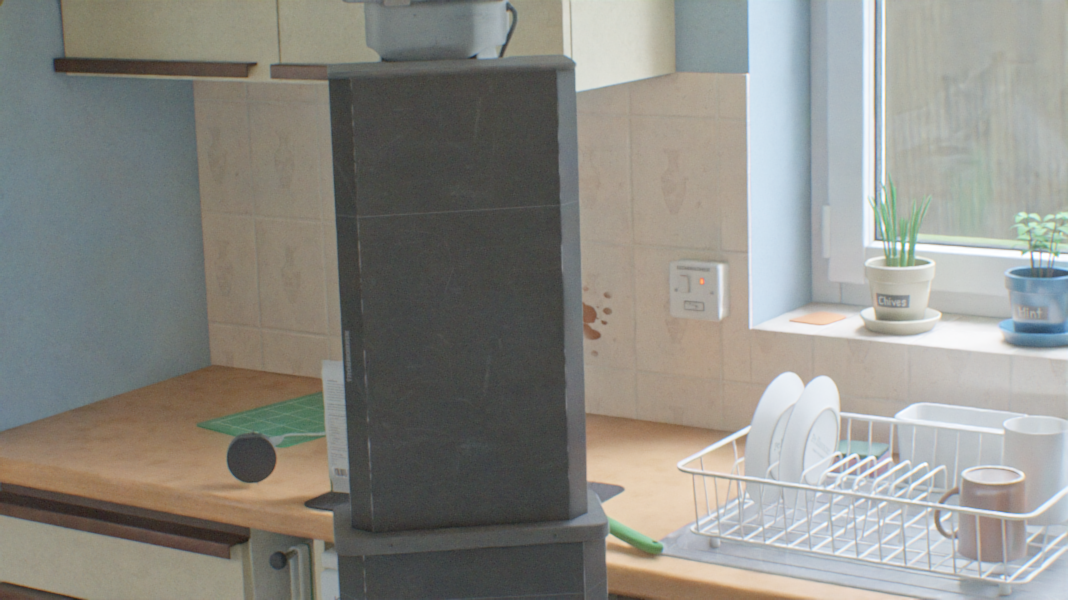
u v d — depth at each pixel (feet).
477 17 6.752
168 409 11.109
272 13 10.102
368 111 6.190
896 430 9.794
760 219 10.119
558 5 9.212
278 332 11.779
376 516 6.435
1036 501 8.434
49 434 10.676
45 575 10.343
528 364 6.392
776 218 10.266
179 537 9.664
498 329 6.361
